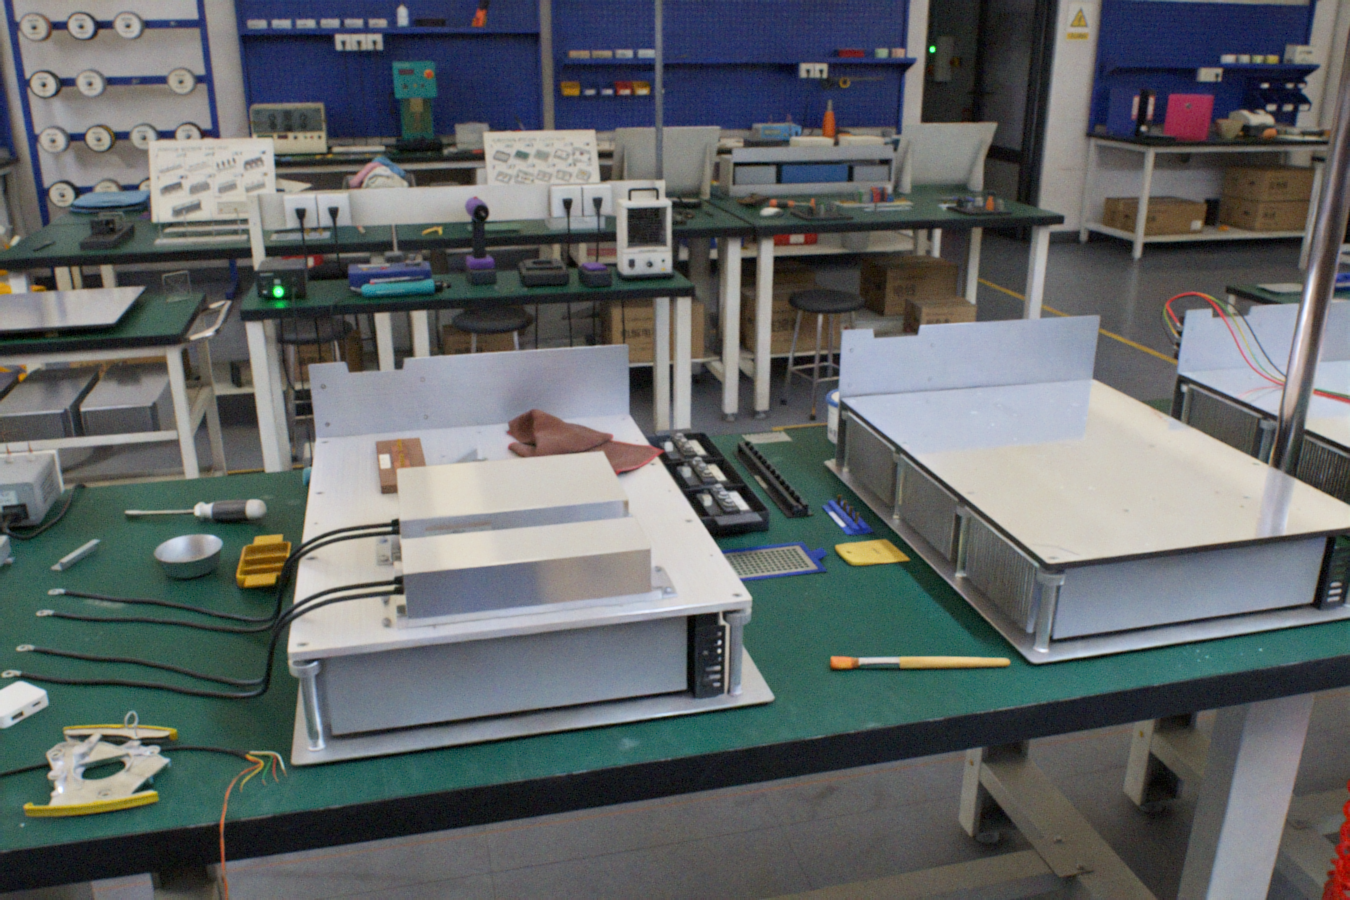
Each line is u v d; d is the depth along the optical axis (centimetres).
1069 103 806.5
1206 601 132.3
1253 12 811.9
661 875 210.4
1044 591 125.3
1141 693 123.1
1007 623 134.1
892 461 162.3
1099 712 122.5
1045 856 185.3
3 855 97.4
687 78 731.9
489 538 114.5
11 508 157.7
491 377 163.4
